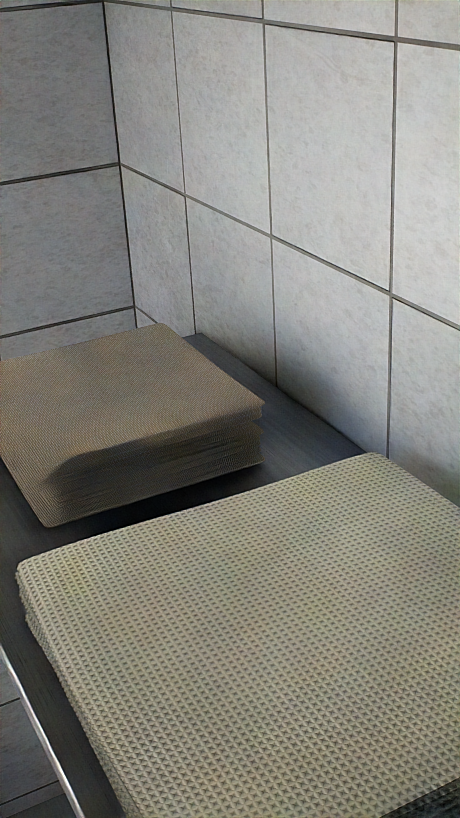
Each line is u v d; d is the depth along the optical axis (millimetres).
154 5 815
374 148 592
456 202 538
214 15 728
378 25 559
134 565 520
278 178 704
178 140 840
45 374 713
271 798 380
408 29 537
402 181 576
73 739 460
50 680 496
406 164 568
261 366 807
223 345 865
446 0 504
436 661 443
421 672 437
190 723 417
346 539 530
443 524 539
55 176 951
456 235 545
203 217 834
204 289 871
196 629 471
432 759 392
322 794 380
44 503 626
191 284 894
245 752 401
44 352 750
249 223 762
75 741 458
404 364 622
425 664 441
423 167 555
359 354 667
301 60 639
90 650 461
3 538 612
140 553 530
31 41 894
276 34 658
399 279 603
